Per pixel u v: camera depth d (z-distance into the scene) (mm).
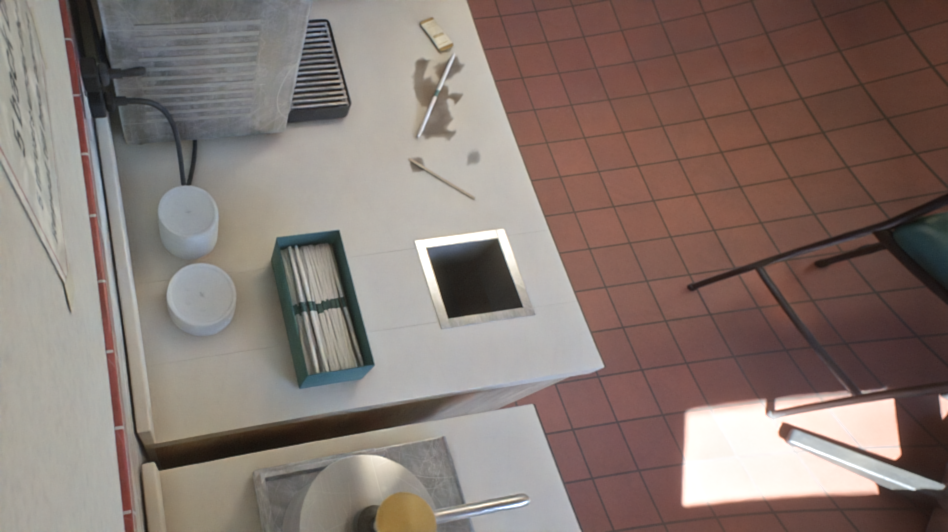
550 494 916
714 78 2488
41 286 314
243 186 1039
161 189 1017
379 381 945
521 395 1141
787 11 2604
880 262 2251
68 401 341
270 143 1077
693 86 2469
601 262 2156
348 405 926
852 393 1842
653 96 2439
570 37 2502
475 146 1128
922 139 2426
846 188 2348
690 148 2368
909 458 2016
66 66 663
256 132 1051
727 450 1963
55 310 343
